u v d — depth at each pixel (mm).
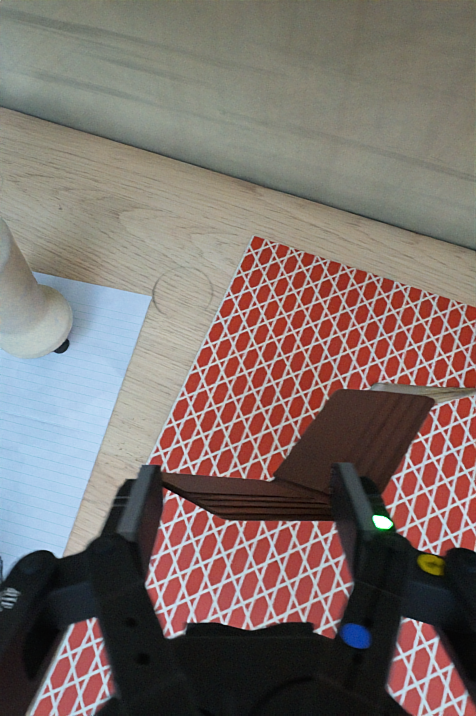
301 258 443
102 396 402
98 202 477
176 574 350
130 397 402
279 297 429
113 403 399
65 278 444
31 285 305
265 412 391
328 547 353
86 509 371
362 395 229
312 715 75
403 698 318
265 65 352
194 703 77
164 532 361
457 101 320
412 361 403
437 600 114
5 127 517
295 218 462
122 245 457
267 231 458
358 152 394
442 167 375
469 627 114
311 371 403
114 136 504
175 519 364
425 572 117
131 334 422
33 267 452
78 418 395
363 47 311
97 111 477
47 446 388
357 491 143
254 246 450
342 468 155
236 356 410
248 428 387
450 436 380
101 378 408
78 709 322
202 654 94
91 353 416
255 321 421
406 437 191
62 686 327
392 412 207
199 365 408
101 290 439
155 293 437
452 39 285
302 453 219
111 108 465
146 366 412
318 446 216
